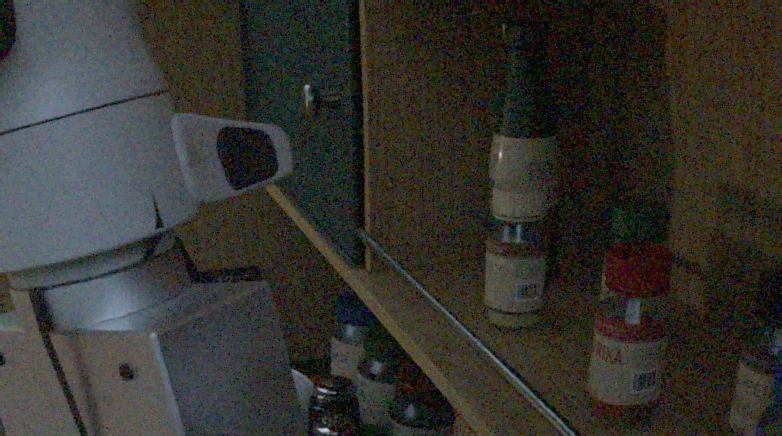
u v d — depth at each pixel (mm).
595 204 746
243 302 315
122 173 317
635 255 456
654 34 637
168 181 329
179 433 293
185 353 298
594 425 471
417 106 731
